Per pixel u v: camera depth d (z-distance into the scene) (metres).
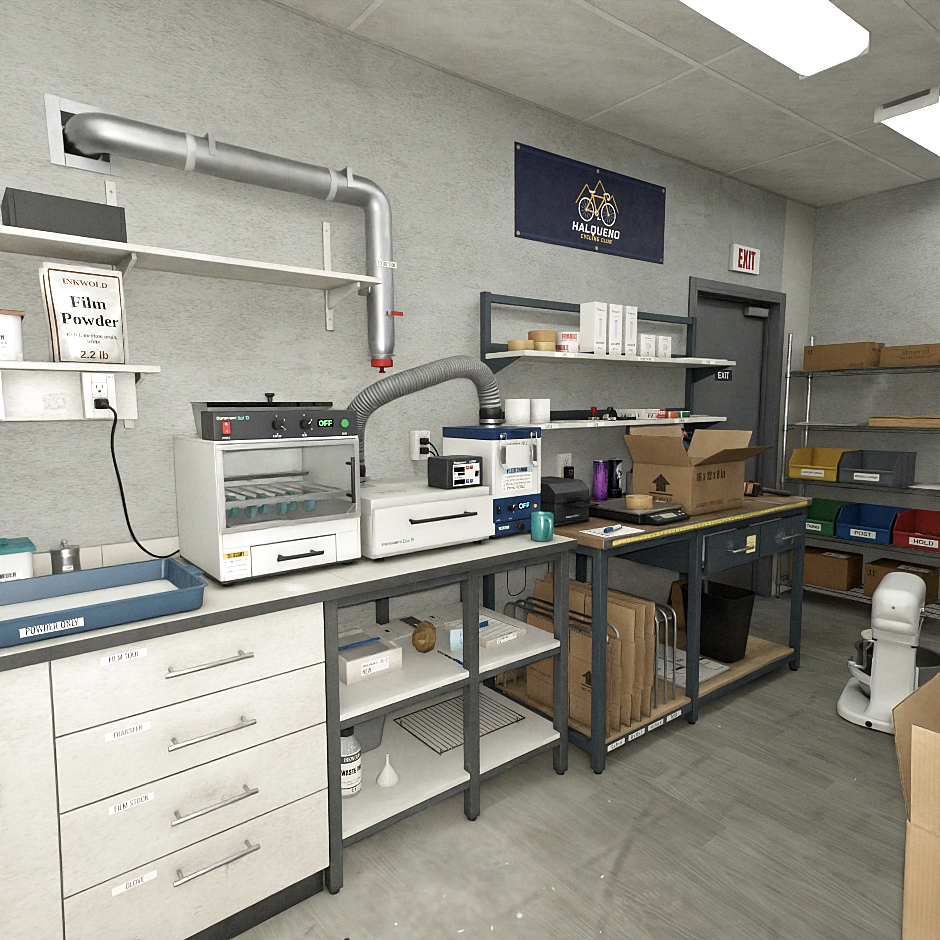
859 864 2.010
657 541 2.564
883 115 2.994
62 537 1.947
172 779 1.561
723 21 2.196
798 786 2.394
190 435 2.001
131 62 1.960
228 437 1.723
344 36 2.355
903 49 2.540
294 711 1.738
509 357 2.661
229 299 2.180
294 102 2.263
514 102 2.855
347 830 1.892
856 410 4.455
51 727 1.399
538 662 2.761
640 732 2.597
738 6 2.118
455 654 2.266
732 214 3.959
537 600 2.875
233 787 1.654
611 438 3.453
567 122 3.059
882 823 2.200
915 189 4.119
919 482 4.179
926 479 4.174
